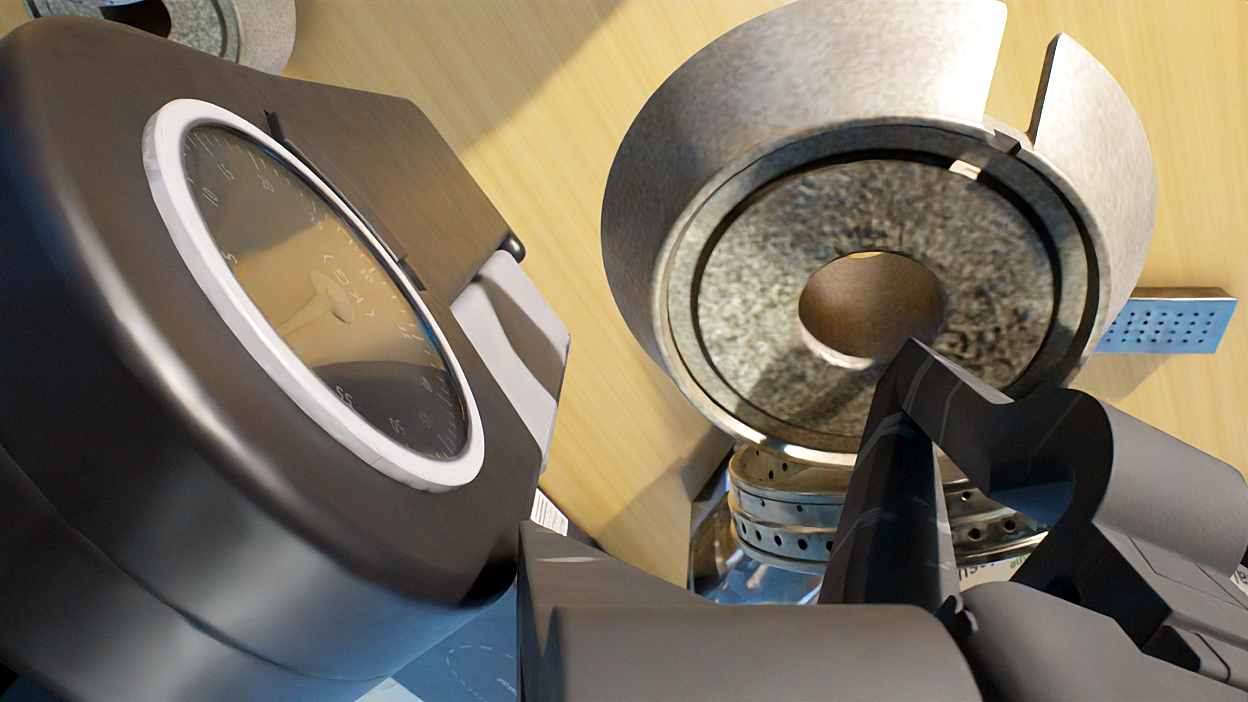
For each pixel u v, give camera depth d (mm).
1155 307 435
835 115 154
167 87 118
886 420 163
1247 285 437
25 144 86
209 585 88
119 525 84
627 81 396
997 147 155
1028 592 82
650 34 382
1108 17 362
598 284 471
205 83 130
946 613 82
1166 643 90
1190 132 390
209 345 89
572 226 449
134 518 84
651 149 174
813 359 183
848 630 52
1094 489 102
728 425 194
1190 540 105
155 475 83
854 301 197
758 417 195
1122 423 105
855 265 208
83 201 86
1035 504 118
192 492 84
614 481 574
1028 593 82
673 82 172
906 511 148
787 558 178
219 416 84
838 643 51
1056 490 112
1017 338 175
